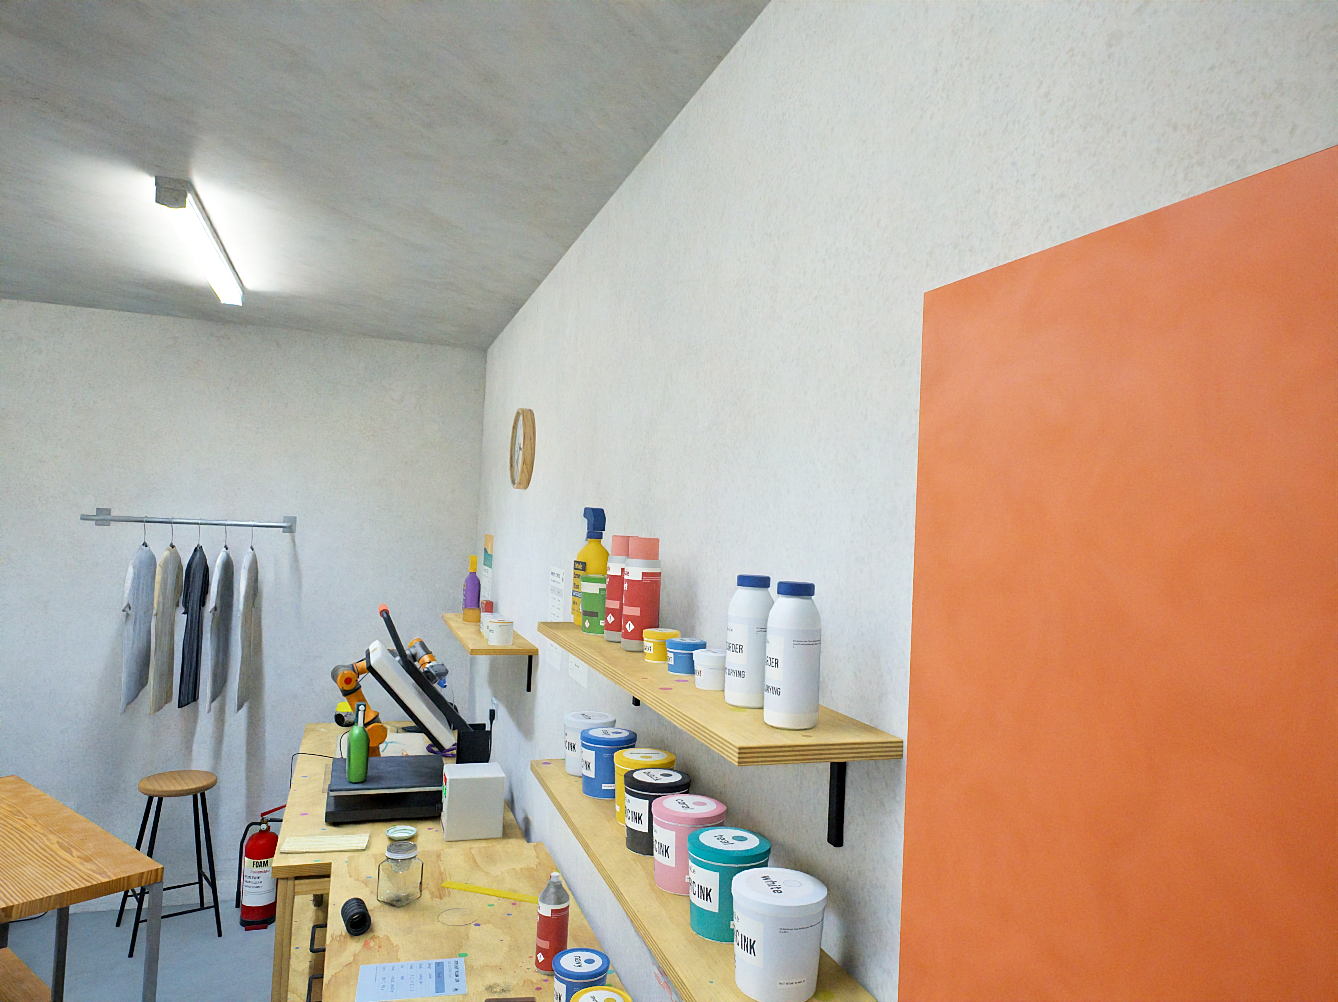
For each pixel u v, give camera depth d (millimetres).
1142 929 446
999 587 553
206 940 3807
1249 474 408
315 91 1853
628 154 2096
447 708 3147
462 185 2343
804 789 1207
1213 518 423
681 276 1804
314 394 4377
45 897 1937
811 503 1234
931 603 613
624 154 2098
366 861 2431
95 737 4050
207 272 3065
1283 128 620
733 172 1572
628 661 1465
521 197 2411
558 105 1865
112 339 4102
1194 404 436
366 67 1743
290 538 4329
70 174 2397
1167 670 441
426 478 4540
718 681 1239
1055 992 495
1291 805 382
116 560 4090
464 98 1853
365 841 2772
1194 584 430
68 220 2798
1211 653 420
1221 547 419
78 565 4042
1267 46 634
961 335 600
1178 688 435
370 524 4449
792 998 996
